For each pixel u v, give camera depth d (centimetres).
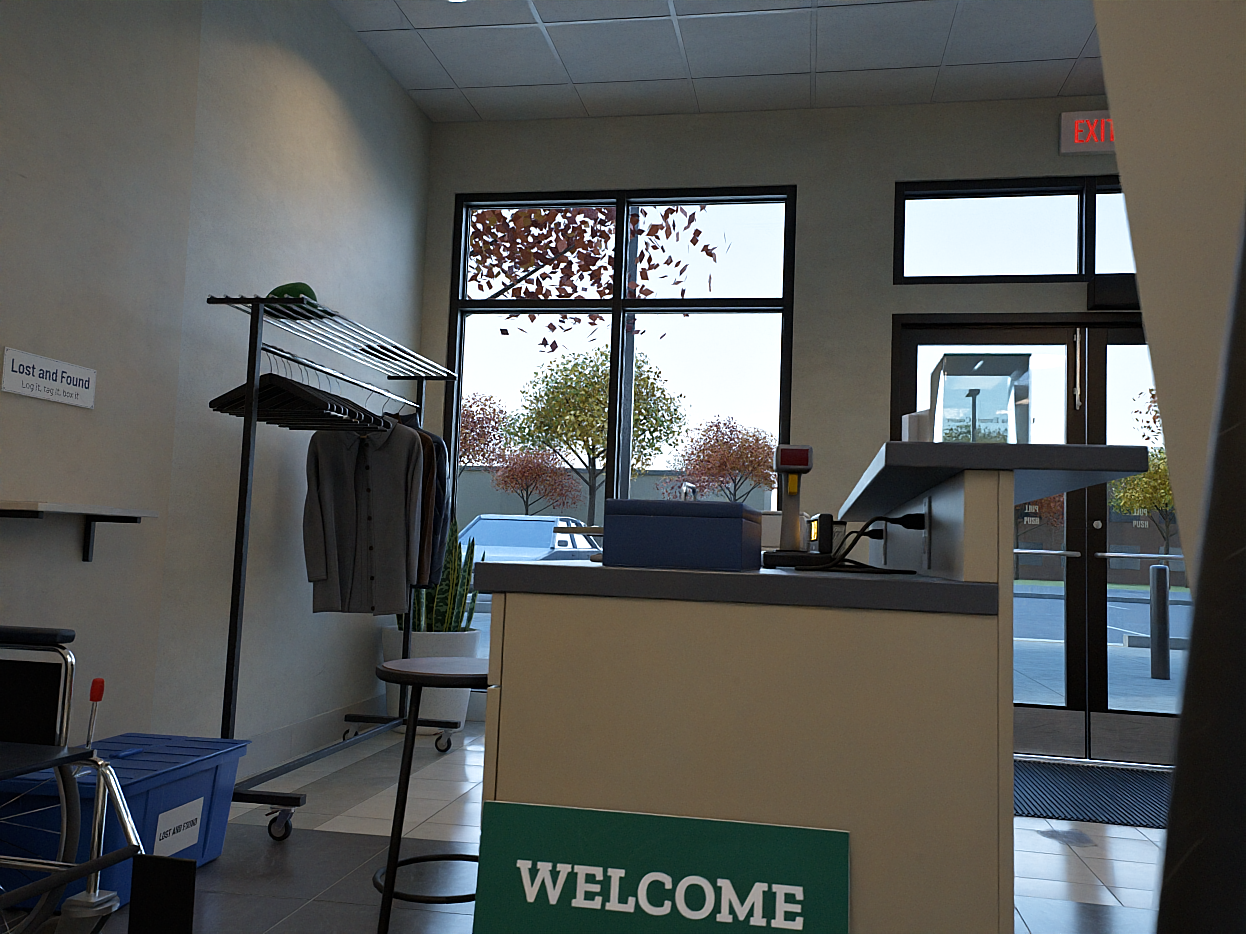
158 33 347.4
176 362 359.2
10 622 288.9
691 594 131.8
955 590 126.3
